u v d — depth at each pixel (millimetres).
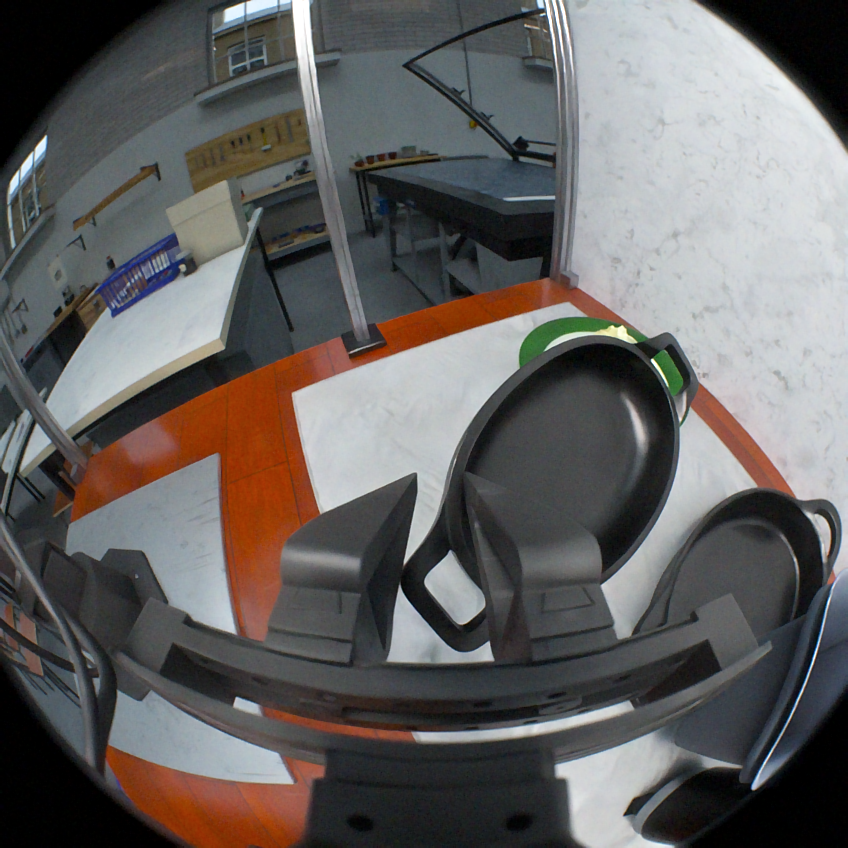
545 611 61
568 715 58
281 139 2405
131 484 368
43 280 1604
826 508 164
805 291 173
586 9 137
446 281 1699
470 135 3118
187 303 664
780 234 175
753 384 306
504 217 878
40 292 1653
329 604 63
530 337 458
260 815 90
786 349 234
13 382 196
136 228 2227
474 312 553
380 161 2987
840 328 132
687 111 185
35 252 1240
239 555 300
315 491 349
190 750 127
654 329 462
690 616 53
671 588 194
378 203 2046
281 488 355
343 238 384
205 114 1743
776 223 172
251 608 262
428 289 2099
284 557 68
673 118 215
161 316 653
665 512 289
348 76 2106
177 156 1941
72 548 270
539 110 2992
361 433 398
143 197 2030
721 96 114
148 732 121
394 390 441
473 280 1472
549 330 471
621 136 317
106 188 1600
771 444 292
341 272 417
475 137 3154
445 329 525
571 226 524
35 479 1454
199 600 254
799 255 160
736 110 111
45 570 117
